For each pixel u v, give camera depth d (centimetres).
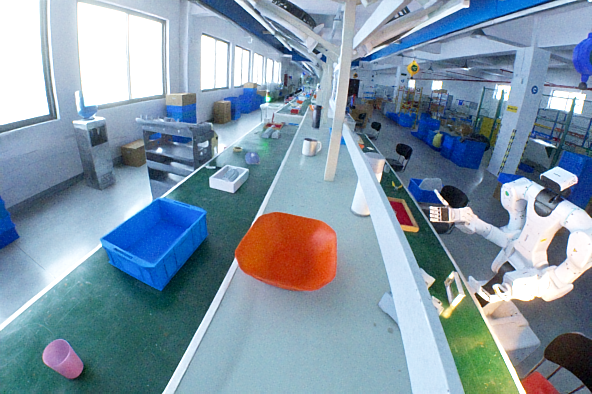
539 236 60.8
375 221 30.0
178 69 492.4
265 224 57.0
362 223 65.1
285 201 76.8
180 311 65.4
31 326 46.5
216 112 680.3
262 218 57.1
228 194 144.5
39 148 220.5
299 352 29.8
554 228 55.6
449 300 65.1
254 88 930.4
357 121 602.8
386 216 26.0
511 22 275.7
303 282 43.2
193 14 454.8
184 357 27.8
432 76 1529.9
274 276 45.6
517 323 71.4
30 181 211.5
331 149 88.5
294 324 34.9
